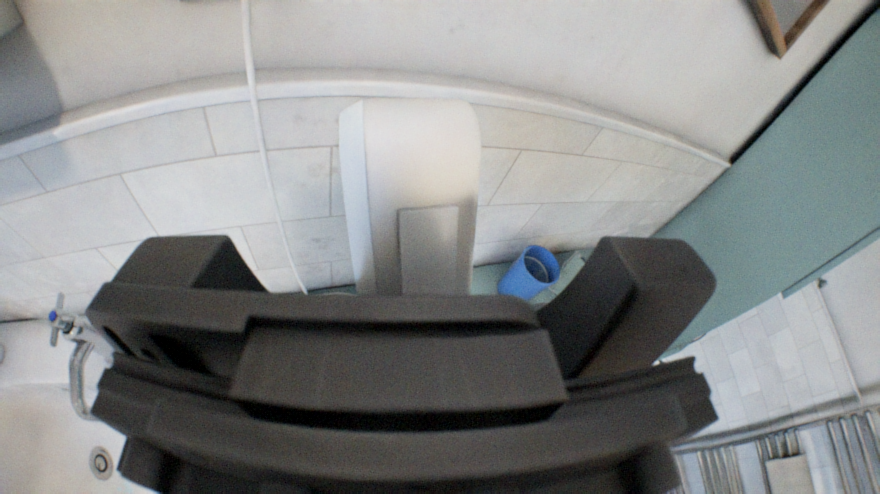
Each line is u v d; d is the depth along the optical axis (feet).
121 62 0.383
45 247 0.550
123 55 0.373
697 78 0.953
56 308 0.584
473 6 0.610
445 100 0.319
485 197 1.258
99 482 0.784
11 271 0.500
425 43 0.679
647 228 2.390
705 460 2.770
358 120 0.282
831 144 0.886
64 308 0.843
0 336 0.592
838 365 1.287
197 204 0.786
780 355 2.015
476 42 0.708
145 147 0.545
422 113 0.296
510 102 0.826
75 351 0.652
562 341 0.173
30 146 0.307
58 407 0.834
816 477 1.185
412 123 0.290
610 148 1.179
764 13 0.527
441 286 0.373
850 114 0.701
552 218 1.620
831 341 1.407
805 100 0.988
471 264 0.379
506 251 1.829
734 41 0.747
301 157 0.799
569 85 0.912
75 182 0.479
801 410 1.610
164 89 0.484
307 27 0.548
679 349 2.386
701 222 2.118
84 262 0.716
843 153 0.814
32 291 0.641
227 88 0.533
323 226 1.106
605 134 1.085
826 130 0.897
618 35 0.741
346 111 0.298
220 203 0.824
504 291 1.739
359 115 0.284
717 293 2.007
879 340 0.920
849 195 0.824
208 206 0.813
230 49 0.514
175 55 0.454
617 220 1.965
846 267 1.310
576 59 0.815
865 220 0.731
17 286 0.566
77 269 0.719
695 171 1.650
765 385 2.151
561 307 0.175
